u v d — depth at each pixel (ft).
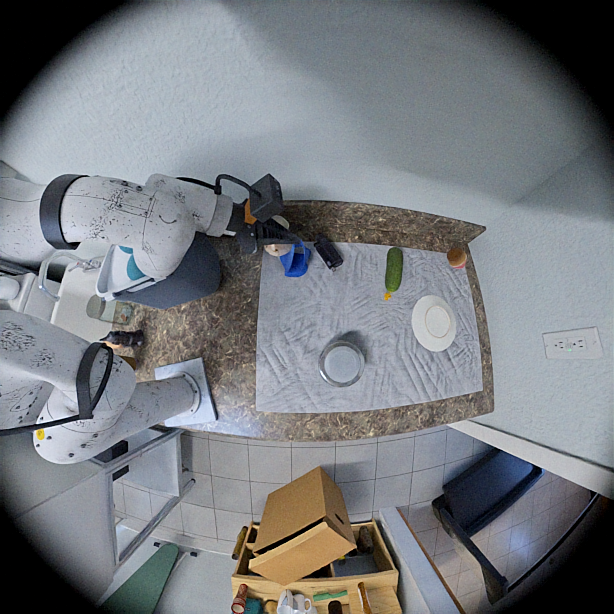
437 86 0.540
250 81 0.581
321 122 0.811
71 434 0.407
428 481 3.610
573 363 0.746
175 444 3.161
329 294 1.613
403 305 1.599
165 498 3.389
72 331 1.975
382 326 1.555
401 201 1.408
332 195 1.421
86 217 0.327
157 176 0.576
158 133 0.744
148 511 3.238
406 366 1.477
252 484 3.642
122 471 2.741
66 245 0.333
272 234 1.180
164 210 0.485
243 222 0.945
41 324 0.397
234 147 0.943
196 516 3.317
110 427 0.549
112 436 0.593
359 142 0.925
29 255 0.318
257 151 0.993
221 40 0.409
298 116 0.776
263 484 3.651
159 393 0.970
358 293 1.618
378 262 1.691
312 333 1.538
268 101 0.685
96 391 0.463
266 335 1.530
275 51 0.470
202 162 1.014
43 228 0.277
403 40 0.402
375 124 0.795
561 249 0.814
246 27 0.380
